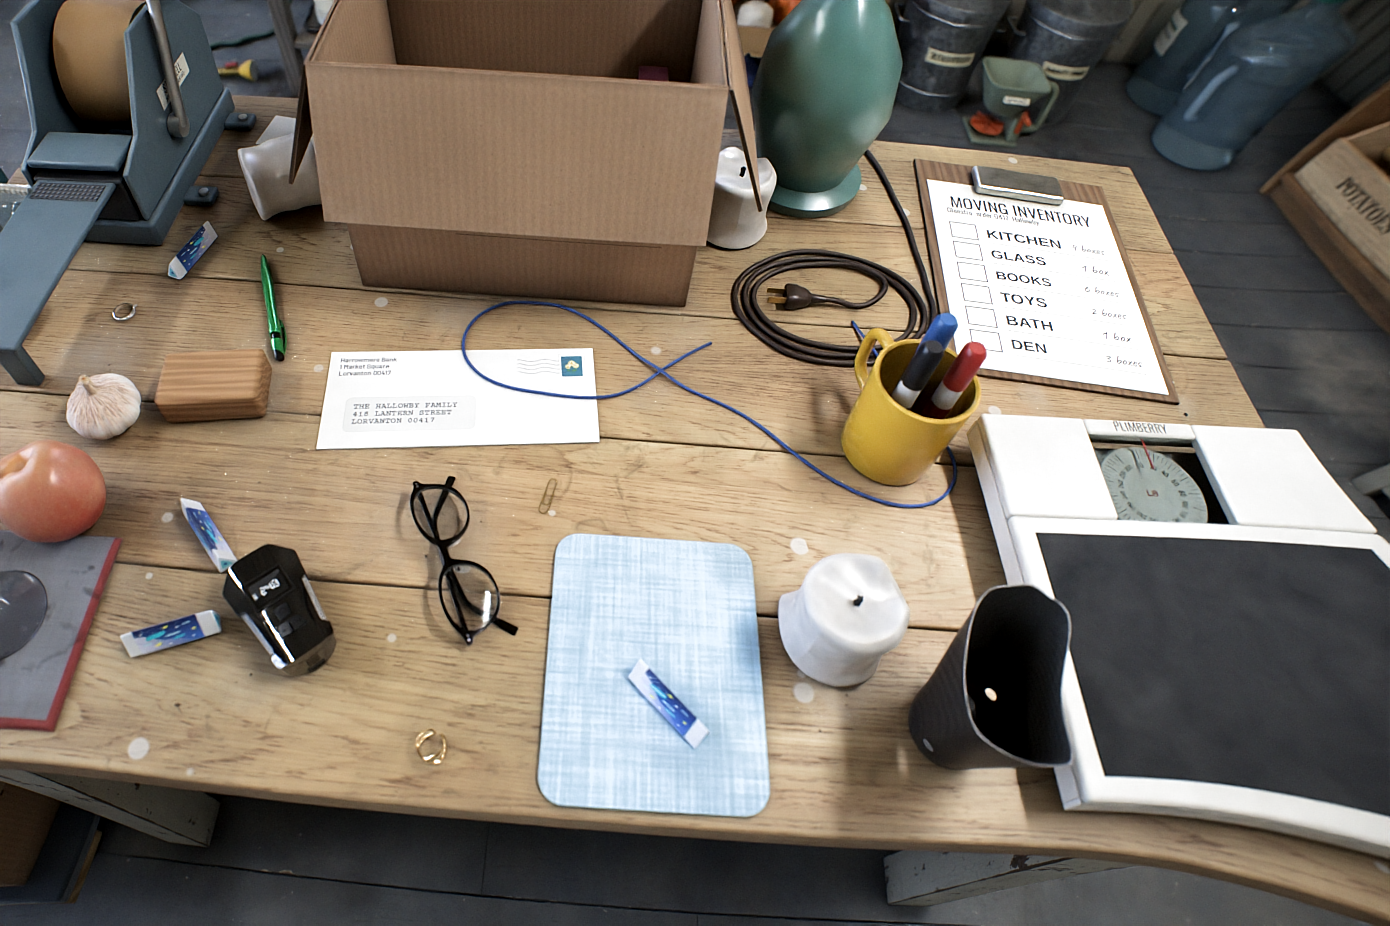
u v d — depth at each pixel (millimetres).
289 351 730
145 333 736
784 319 777
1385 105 2090
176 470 655
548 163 623
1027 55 2303
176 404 658
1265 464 642
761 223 819
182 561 610
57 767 530
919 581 625
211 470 657
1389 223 1995
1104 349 765
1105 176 930
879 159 925
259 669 566
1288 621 563
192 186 839
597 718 553
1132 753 506
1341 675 544
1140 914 1236
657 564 620
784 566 628
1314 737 520
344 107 604
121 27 738
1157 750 508
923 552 640
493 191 636
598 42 812
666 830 531
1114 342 771
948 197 883
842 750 551
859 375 703
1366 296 2014
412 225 654
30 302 649
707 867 1254
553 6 783
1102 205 892
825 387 731
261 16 2605
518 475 665
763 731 553
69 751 527
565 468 671
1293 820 493
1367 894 522
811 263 815
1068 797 511
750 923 1211
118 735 535
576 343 750
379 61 774
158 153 782
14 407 684
